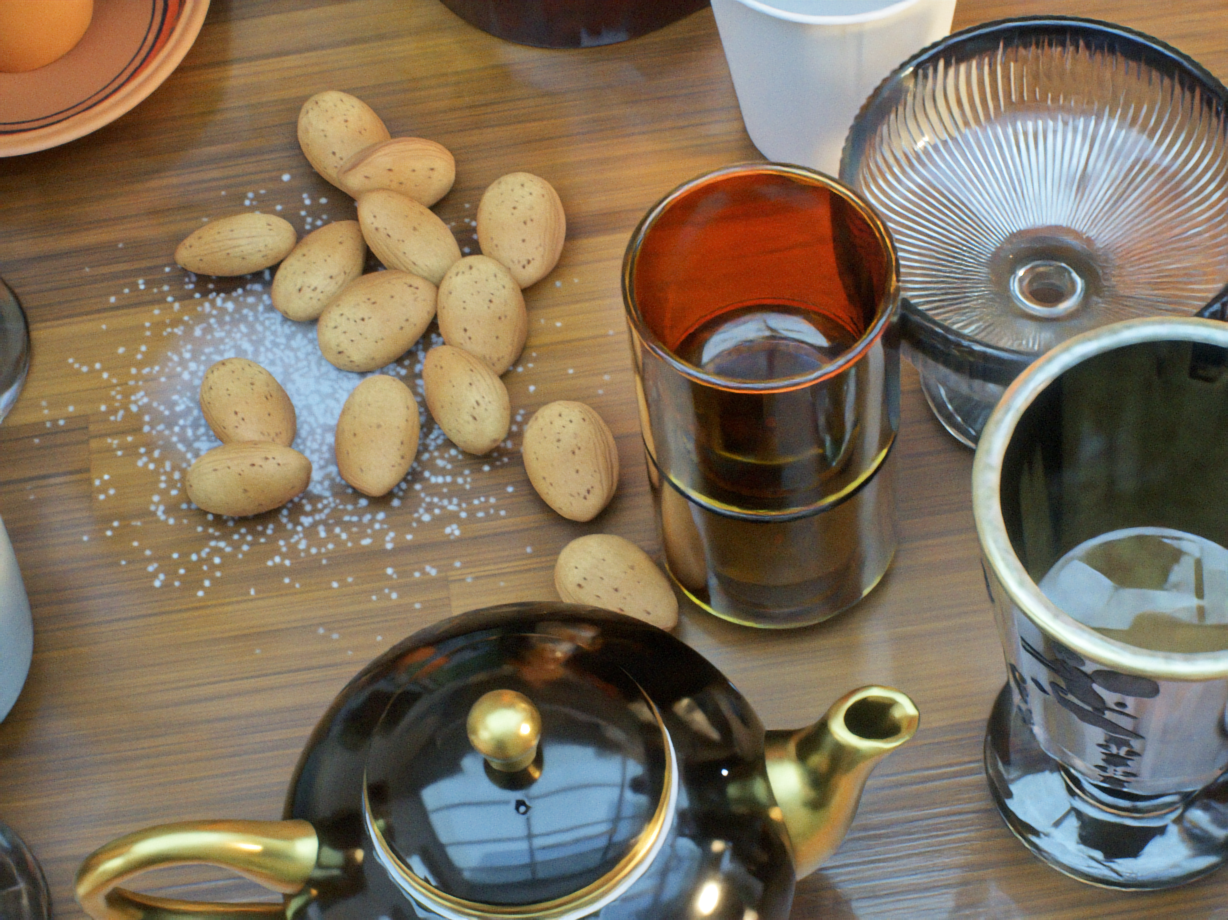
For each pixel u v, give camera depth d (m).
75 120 0.859
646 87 0.870
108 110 0.859
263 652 0.784
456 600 0.788
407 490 0.806
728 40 0.807
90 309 0.846
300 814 0.681
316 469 0.812
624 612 0.767
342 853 0.666
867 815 0.746
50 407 0.830
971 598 0.775
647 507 0.797
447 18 0.890
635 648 0.688
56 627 0.793
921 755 0.754
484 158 0.862
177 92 0.884
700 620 0.779
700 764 0.669
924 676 0.765
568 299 0.834
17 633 0.758
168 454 0.819
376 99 0.876
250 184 0.864
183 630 0.790
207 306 0.842
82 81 0.881
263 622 0.789
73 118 0.860
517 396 0.819
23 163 0.876
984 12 0.875
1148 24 0.868
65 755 0.773
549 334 0.829
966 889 0.734
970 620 0.772
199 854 0.660
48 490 0.816
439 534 0.798
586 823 0.643
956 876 0.736
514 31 0.878
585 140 0.862
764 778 0.680
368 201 0.825
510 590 0.788
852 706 0.675
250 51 0.890
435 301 0.820
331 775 0.678
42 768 0.772
